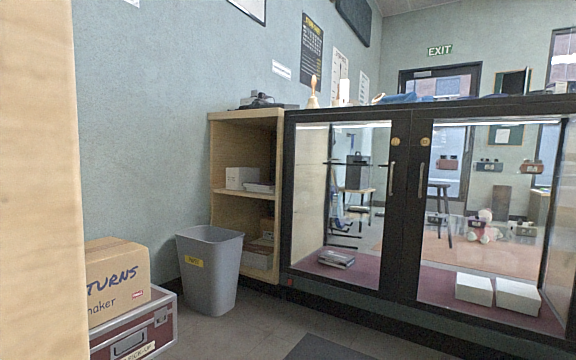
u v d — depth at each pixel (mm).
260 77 1873
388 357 1051
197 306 1311
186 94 1388
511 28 3515
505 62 3572
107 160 1103
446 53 3886
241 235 1316
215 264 1214
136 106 1181
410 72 4177
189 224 1479
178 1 1303
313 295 1363
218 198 1616
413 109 1051
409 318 1103
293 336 1157
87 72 1017
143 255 972
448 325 1034
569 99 820
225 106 1624
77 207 52
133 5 1133
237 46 1661
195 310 1324
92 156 1056
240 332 1171
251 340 1122
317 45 2524
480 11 3659
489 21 3620
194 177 1479
